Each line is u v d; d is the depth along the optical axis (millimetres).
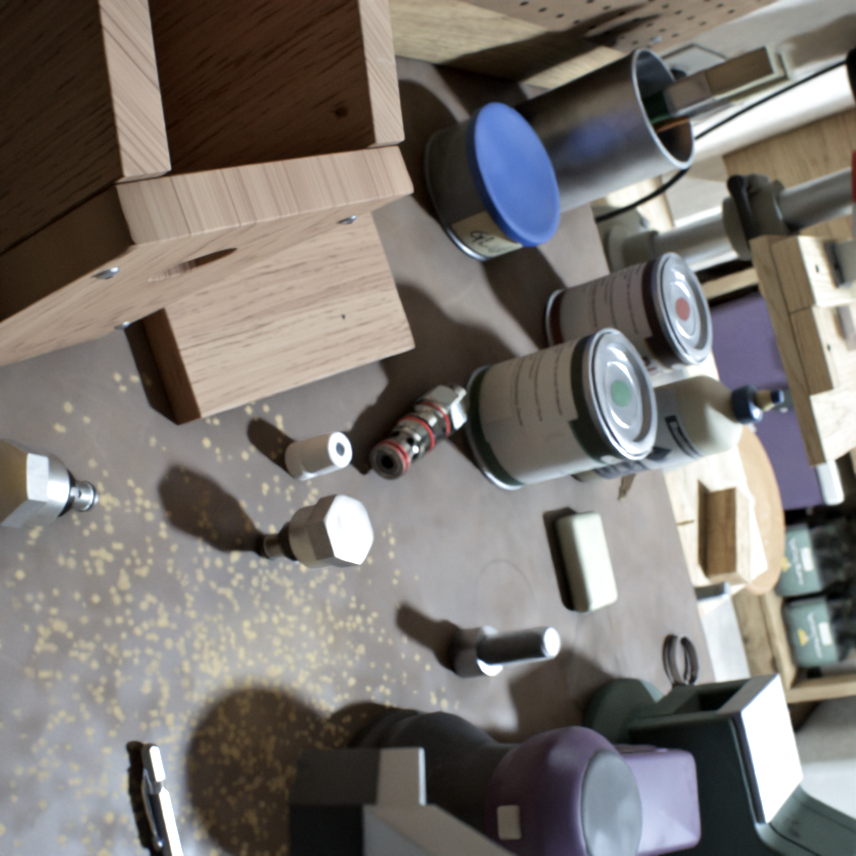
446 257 784
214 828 521
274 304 607
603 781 543
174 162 450
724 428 777
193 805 515
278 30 405
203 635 543
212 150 438
